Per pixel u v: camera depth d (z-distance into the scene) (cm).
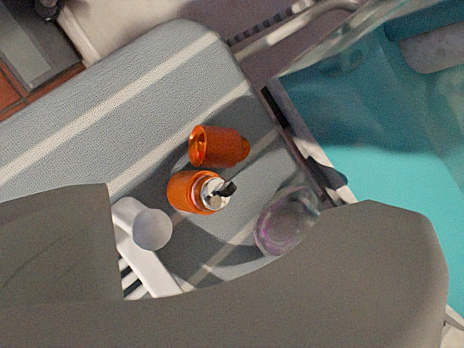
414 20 20.9
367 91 23.1
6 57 94.1
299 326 5.6
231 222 25.5
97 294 12.3
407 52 22.8
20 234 9.5
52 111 20.8
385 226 9.3
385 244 8.1
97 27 90.9
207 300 6.2
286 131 28.0
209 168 24.8
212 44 24.9
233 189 20.0
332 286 6.5
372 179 26.3
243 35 39.1
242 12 54.8
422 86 23.9
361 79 22.8
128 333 5.6
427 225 9.9
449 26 20.7
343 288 6.4
